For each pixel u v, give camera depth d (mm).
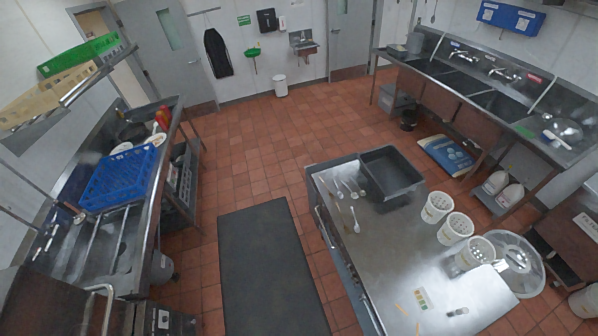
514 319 1155
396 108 2787
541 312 1129
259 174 2514
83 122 1561
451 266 772
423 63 2424
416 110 2926
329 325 1374
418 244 862
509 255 1048
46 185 1101
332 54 3578
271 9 2834
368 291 763
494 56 1703
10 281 405
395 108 2783
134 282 849
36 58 1153
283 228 1971
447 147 2272
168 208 1854
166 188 1491
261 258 1786
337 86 3881
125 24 2364
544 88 1365
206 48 3018
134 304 846
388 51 2536
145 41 2592
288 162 2598
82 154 1417
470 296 680
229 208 2212
